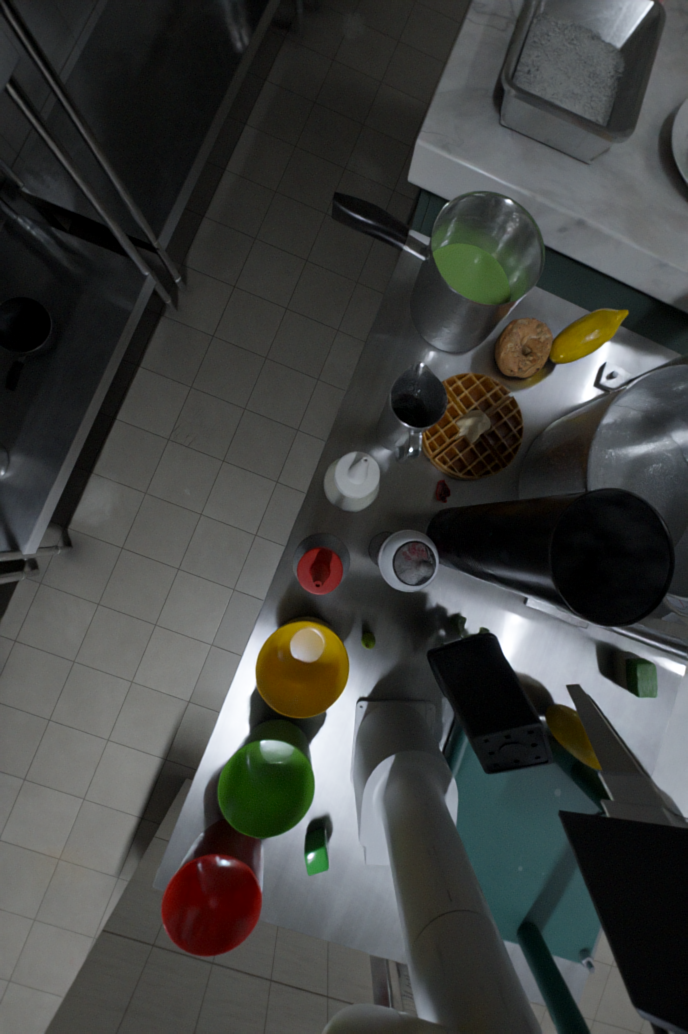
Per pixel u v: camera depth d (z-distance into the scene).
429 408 0.293
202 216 1.128
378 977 0.886
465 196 0.279
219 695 1.074
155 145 0.925
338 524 0.343
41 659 1.037
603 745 0.122
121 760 1.044
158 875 0.317
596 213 0.313
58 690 1.038
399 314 0.356
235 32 0.955
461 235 0.320
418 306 0.329
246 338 1.124
